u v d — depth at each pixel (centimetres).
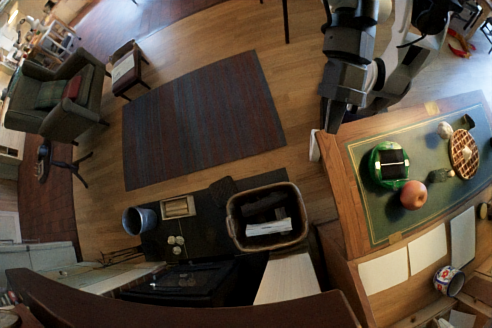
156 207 142.0
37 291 22.1
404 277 38.6
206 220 131.8
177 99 154.6
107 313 21.3
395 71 52.0
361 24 21.3
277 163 128.9
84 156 174.6
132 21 204.7
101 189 159.9
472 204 35.4
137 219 137.0
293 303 21.4
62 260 133.0
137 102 165.6
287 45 142.9
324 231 87.2
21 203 225.7
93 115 144.5
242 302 87.1
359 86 25.6
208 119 144.6
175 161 144.7
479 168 36.1
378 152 43.7
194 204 135.1
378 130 48.1
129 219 129.2
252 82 142.4
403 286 38.1
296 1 150.7
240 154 134.7
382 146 43.9
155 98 160.8
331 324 14.4
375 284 40.5
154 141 152.4
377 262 41.8
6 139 198.3
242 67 146.8
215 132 141.5
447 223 37.7
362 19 20.4
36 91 116.6
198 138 143.7
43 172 113.5
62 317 15.5
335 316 15.5
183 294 64.8
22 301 20.5
